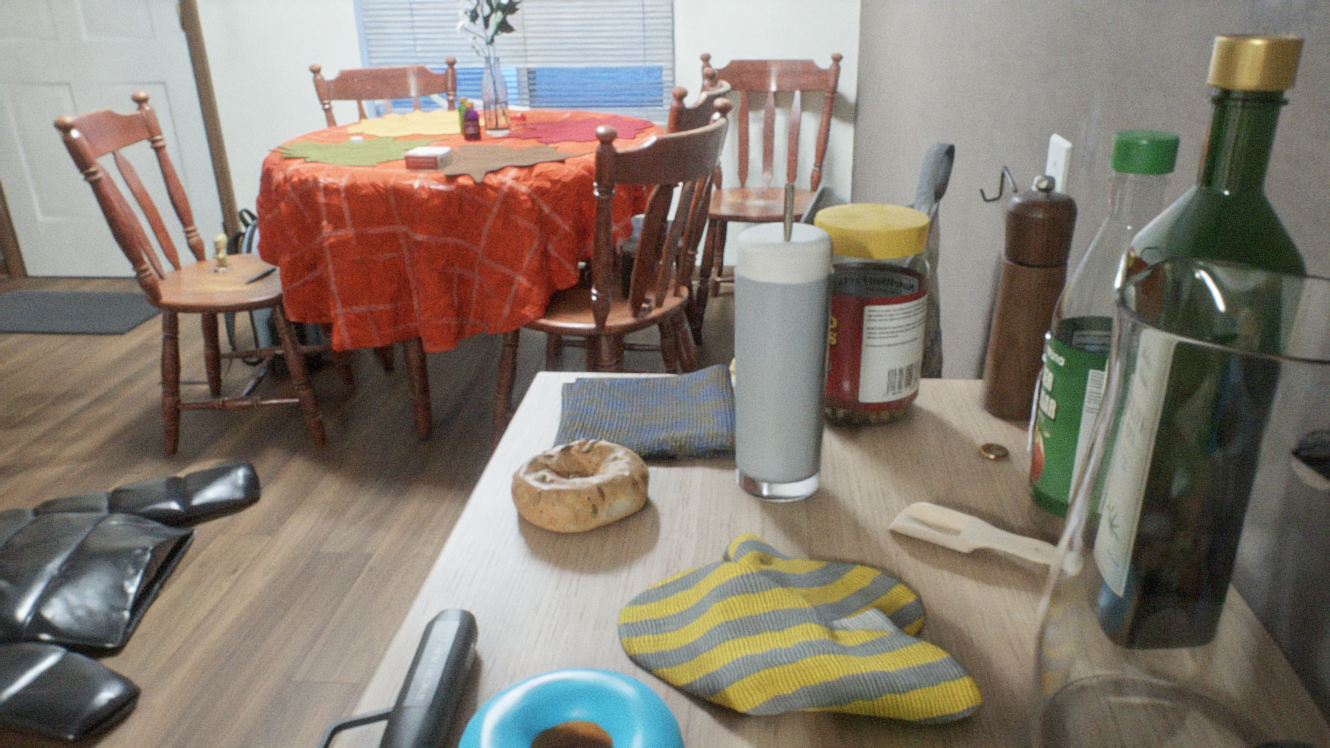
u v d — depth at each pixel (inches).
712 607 19.59
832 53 132.55
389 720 17.01
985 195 57.63
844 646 18.37
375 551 85.52
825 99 134.13
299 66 145.25
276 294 98.27
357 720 17.27
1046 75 45.60
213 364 114.20
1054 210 26.52
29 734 64.34
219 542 87.23
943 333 70.04
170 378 100.18
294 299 97.05
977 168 59.90
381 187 88.38
